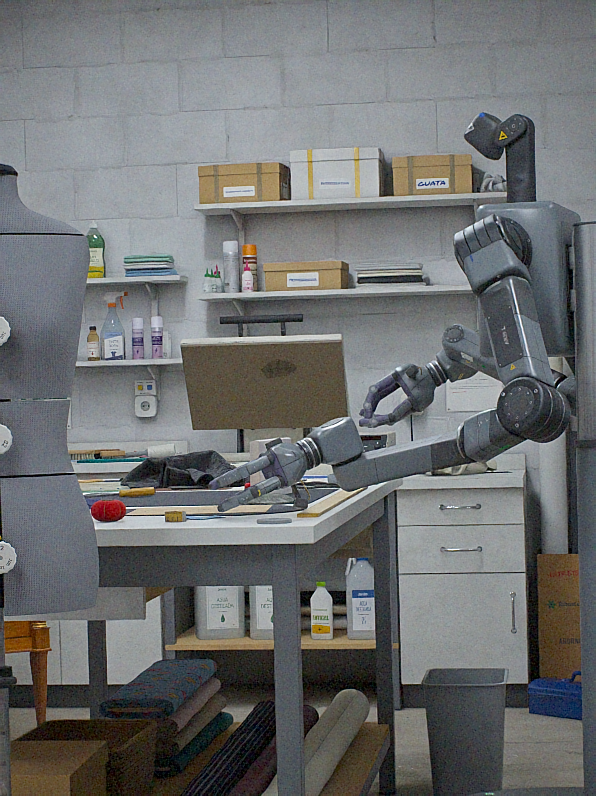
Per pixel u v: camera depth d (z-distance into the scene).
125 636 6.646
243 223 7.158
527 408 3.293
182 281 7.123
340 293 6.857
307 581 7.145
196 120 7.195
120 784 4.068
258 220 7.164
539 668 6.742
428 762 5.566
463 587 6.456
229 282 6.965
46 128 7.279
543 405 3.279
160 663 5.102
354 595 6.593
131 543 3.302
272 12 7.151
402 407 4.191
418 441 3.497
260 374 6.819
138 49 7.226
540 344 3.388
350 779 4.415
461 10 7.050
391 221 7.091
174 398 7.214
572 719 6.215
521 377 3.324
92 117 7.253
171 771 4.484
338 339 6.722
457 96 7.053
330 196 6.875
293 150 7.143
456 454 3.399
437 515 6.467
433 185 6.822
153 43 7.217
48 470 2.901
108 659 6.655
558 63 6.999
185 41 7.199
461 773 4.943
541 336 3.405
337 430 3.535
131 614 3.380
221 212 7.078
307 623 6.870
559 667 6.730
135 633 6.640
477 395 7.045
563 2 6.995
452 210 7.059
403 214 7.085
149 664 6.634
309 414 6.892
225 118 7.177
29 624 5.980
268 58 7.155
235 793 3.950
